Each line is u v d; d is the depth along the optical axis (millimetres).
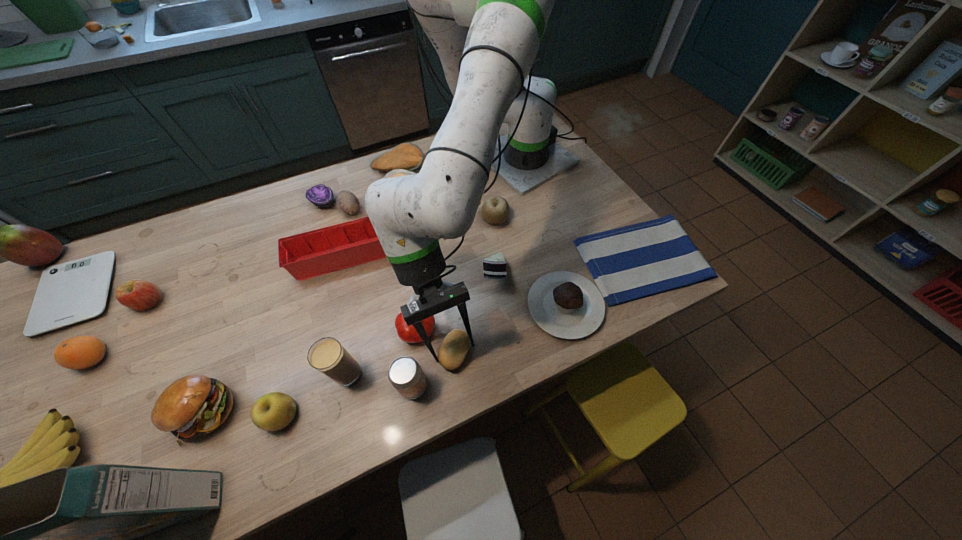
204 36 1680
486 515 860
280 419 692
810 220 2101
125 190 2044
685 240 970
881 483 1445
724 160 2399
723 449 1515
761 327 1822
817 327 1820
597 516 1388
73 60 1561
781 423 1570
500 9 535
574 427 1566
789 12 2284
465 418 738
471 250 978
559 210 1057
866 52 1763
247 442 716
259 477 682
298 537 1359
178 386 681
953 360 1722
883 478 1454
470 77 533
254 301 894
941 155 1774
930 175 1643
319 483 676
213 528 639
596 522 1378
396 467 1485
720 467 1478
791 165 2338
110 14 1815
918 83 1610
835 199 2192
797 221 2166
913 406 1607
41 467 659
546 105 965
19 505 491
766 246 2107
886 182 1830
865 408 1603
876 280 1890
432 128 2696
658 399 1006
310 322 861
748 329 1816
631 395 1012
